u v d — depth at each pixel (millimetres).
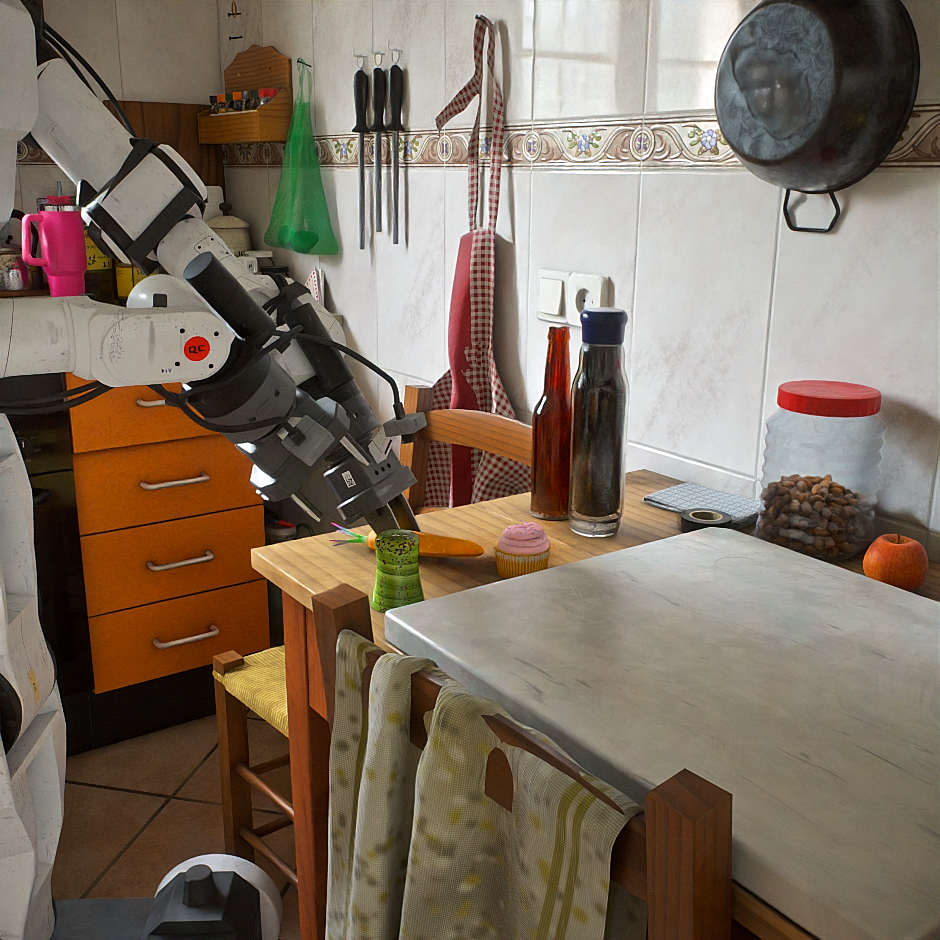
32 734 1244
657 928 650
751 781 706
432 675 809
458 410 1737
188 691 2356
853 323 1254
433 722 761
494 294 1832
